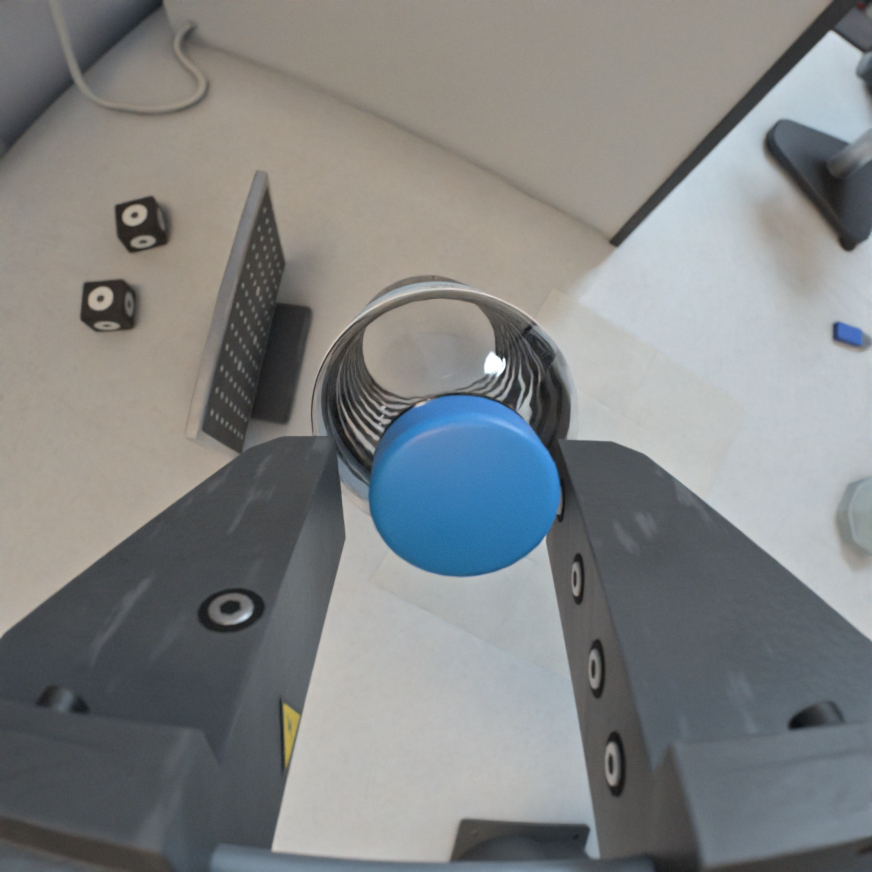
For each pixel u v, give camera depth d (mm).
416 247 407
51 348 362
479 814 355
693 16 224
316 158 408
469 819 352
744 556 81
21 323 362
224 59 412
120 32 410
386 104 399
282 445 111
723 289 437
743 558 81
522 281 414
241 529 87
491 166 415
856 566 420
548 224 424
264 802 63
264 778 64
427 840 348
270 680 70
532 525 86
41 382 358
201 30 393
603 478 101
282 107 411
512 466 83
